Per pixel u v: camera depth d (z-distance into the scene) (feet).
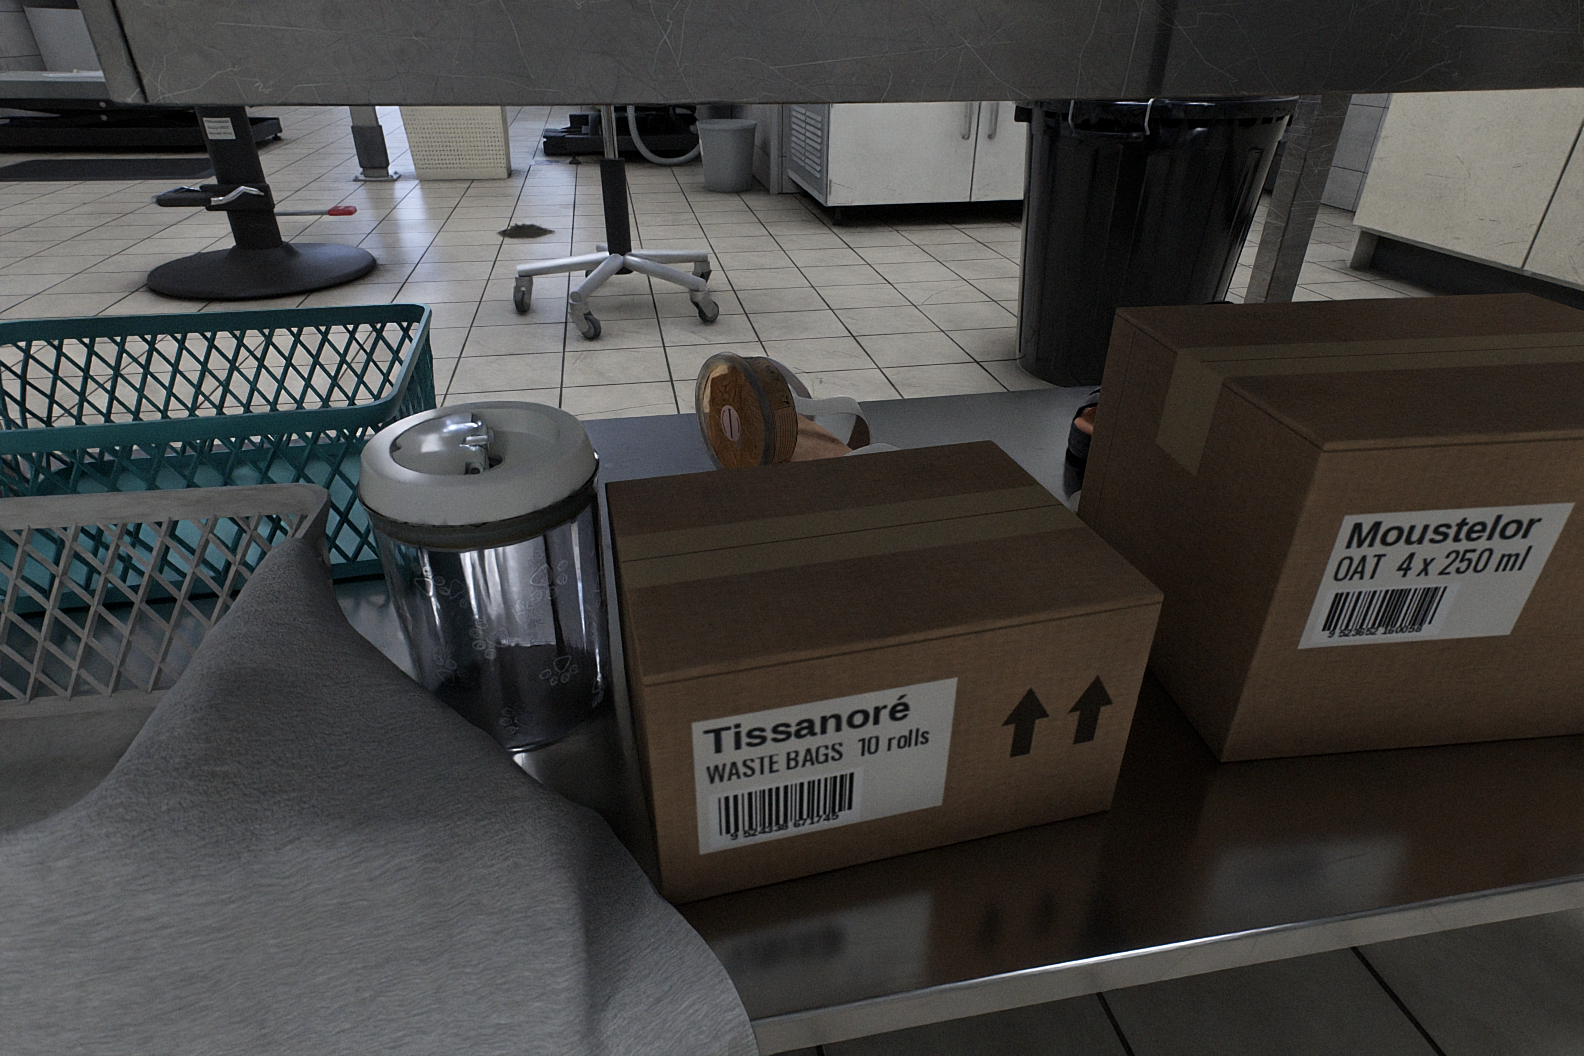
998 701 1.368
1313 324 1.873
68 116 14.596
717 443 2.687
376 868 1.123
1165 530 1.815
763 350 6.123
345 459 2.751
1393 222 7.588
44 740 1.697
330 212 7.512
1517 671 1.654
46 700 1.742
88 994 1.000
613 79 1.260
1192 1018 2.071
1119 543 2.014
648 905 1.382
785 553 1.446
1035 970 1.318
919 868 1.469
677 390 5.464
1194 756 1.697
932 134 9.240
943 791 1.435
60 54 16.354
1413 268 7.740
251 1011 1.095
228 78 1.177
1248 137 4.631
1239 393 1.558
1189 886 1.445
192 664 1.186
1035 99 1.384
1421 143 7.279
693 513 1.559
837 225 9.726
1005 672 1.343
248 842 1.061
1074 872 1.466
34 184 11.292
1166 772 1.660
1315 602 1.515
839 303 7.127
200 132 13.748
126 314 6.691
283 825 1.094
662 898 1.383
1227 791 1.622
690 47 1.259
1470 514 1.462
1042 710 1.404
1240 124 4.571
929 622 1.284
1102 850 1.505
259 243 7.464
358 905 1.126
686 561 1.423
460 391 5.422
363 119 11.662
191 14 1.139
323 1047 1.153
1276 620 1.523
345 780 1.185
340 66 1.193
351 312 2.632
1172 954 1.356
